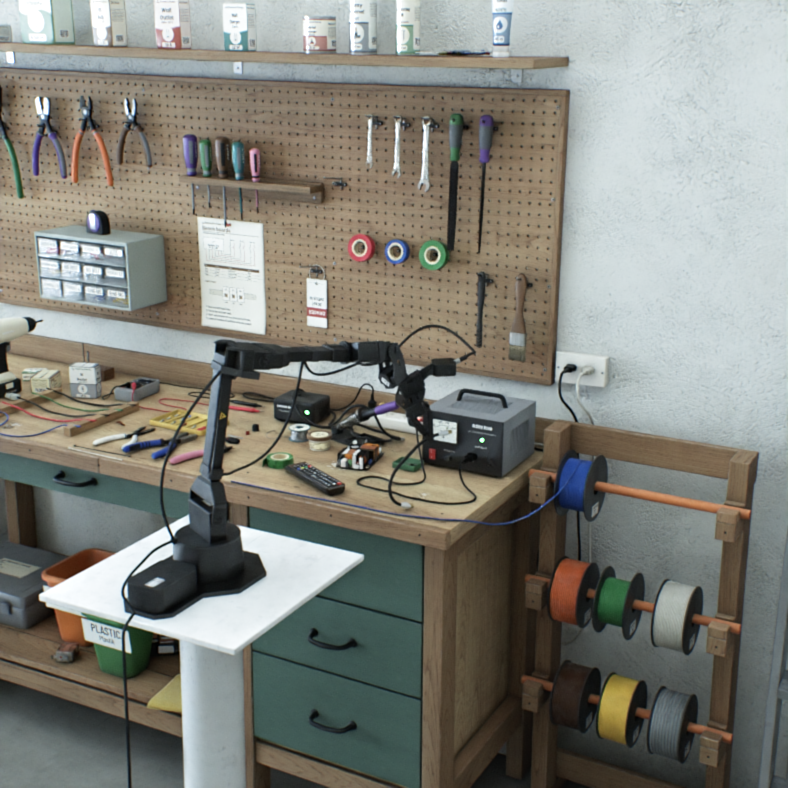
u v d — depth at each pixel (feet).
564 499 8.687
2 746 10.699
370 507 8.303
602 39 8.584
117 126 10.755
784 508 8.804
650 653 9.618
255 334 10.610
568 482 8.642
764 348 8.579
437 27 9.153
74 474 9.648
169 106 10.431
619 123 8.670
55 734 10.860
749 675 9.265
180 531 7.504
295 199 10.008
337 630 8.757
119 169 10.876
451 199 9.213
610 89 8.642
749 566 9.041
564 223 9.051
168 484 8.971
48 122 11.000
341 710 8.927
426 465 9.113
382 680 8.671
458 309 9.577
